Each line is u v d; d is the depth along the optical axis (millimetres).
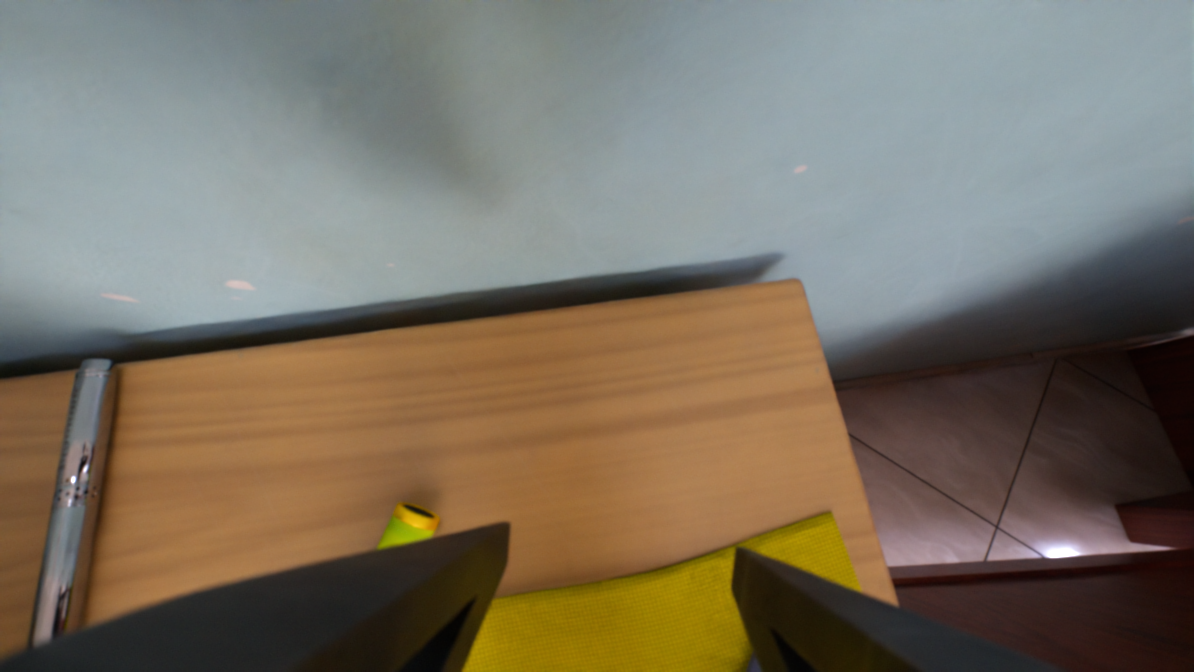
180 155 115
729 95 122
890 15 105
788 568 86
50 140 104
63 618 164
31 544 180
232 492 188
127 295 177
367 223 155
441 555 74
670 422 201
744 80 118
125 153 111
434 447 195
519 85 109
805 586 76
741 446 199
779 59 113
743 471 196
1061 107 148
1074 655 415
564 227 176
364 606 53
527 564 183
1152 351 965
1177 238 307
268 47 91
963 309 424
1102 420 964
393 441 195
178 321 206
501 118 119
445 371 205
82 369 189
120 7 80
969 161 173
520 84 109
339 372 203
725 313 217
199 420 196
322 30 90
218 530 183
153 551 181
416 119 115
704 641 176
